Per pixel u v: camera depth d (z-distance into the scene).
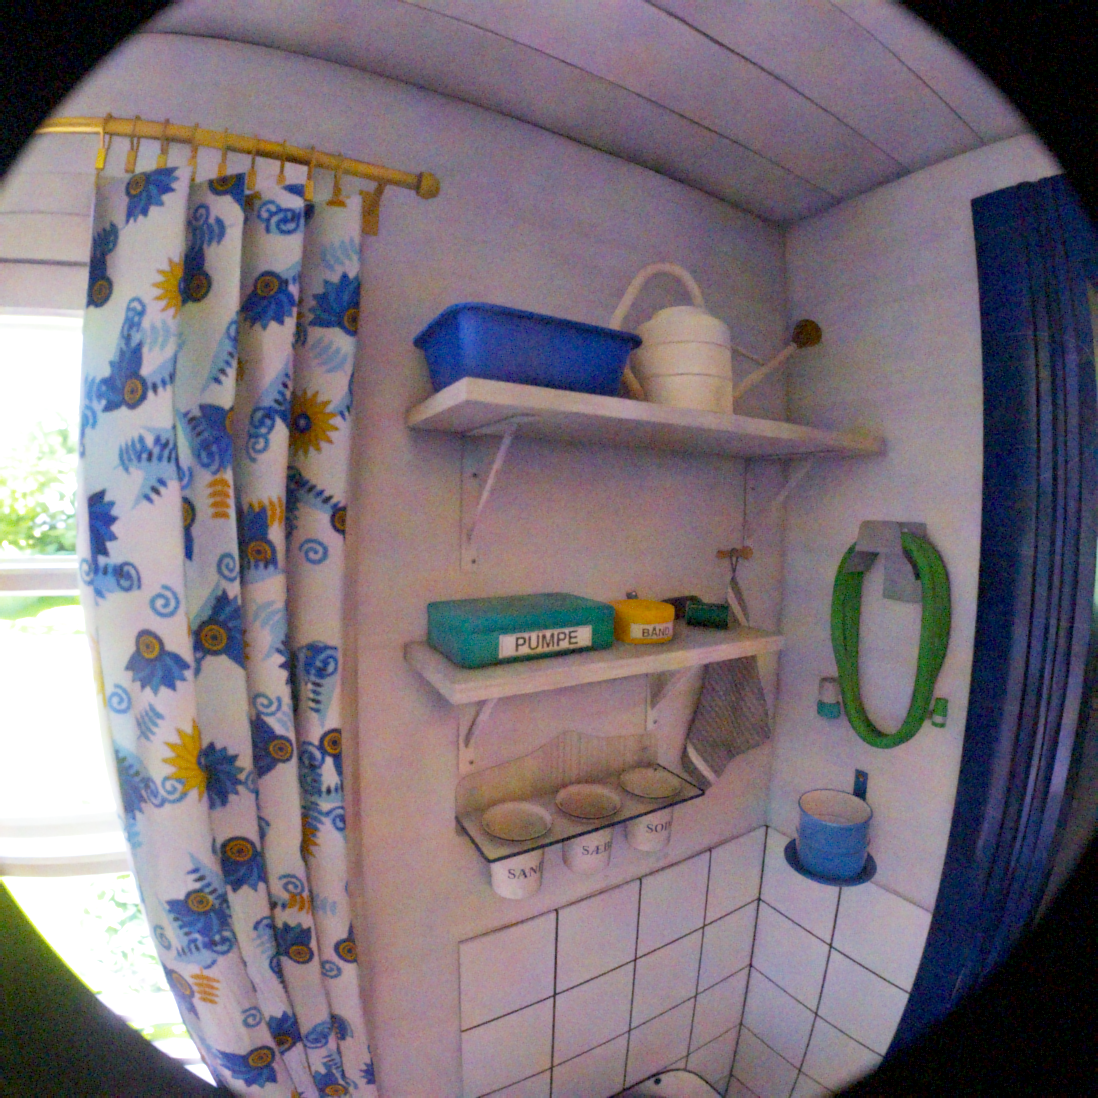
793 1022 0.879
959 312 0.693
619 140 0.723
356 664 0.609
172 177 0.425
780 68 0.563
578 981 0.780
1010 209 0.603
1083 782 1.211
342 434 0.510
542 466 0.723
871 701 0.814
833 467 0.876
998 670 0.642
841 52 0.521
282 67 0.544
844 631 0.814
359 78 0.586
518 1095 0.739
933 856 0.711
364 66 0.580
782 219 0.911
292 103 0.553
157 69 0.482
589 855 0.681
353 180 0.591
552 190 0.714
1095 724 1.205
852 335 0.840
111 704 0.443
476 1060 0.701
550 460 0.729
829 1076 0.786
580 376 0.556
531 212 0.700
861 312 0.824
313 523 0.510
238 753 0.479
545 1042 0.757
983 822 0.641
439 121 0.635
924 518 0.748
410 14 0.505
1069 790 0.574
